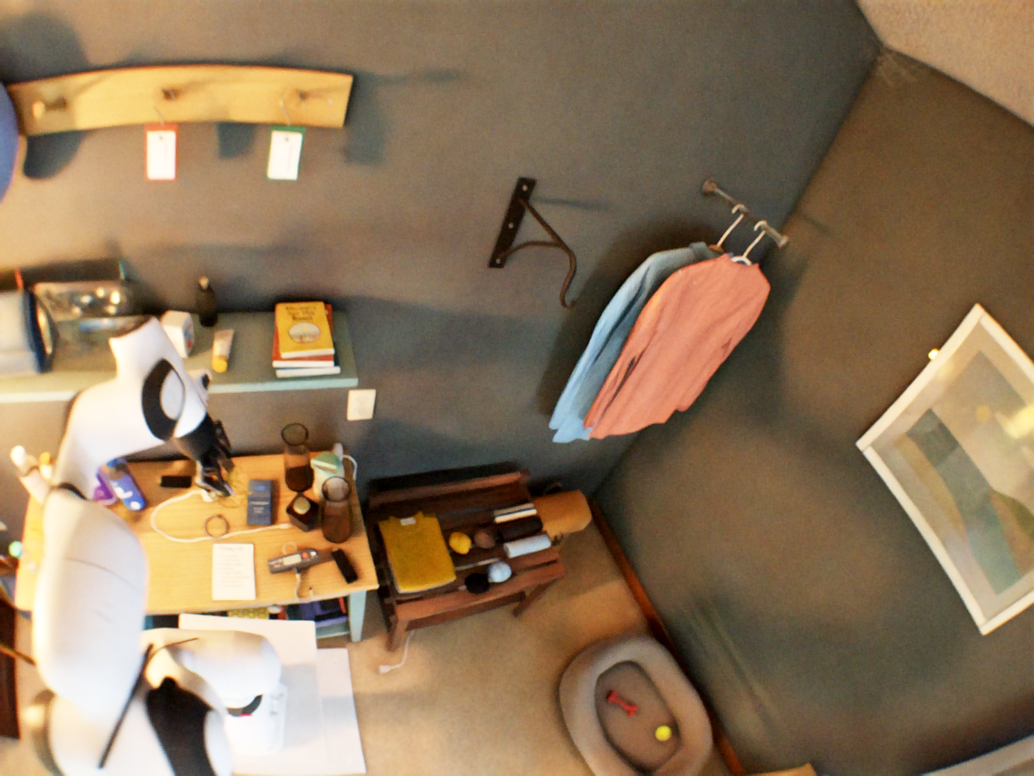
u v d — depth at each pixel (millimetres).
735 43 747
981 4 326
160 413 401
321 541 963
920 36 623
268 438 1050
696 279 962
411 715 1266
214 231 634
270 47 469
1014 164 594
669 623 1783
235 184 598
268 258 726
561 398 1253
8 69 212
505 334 1153
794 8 700
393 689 1318
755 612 1399
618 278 1172
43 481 595
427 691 1358
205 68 428
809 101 935
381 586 1490
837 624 1102
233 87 473
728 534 1537
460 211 842
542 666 1583
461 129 715
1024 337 649
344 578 918
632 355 1086
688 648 1673
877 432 1036
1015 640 559
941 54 619
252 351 714
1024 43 307
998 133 610
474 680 1453
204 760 194
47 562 191
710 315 1103
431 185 774
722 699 1476
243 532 884
